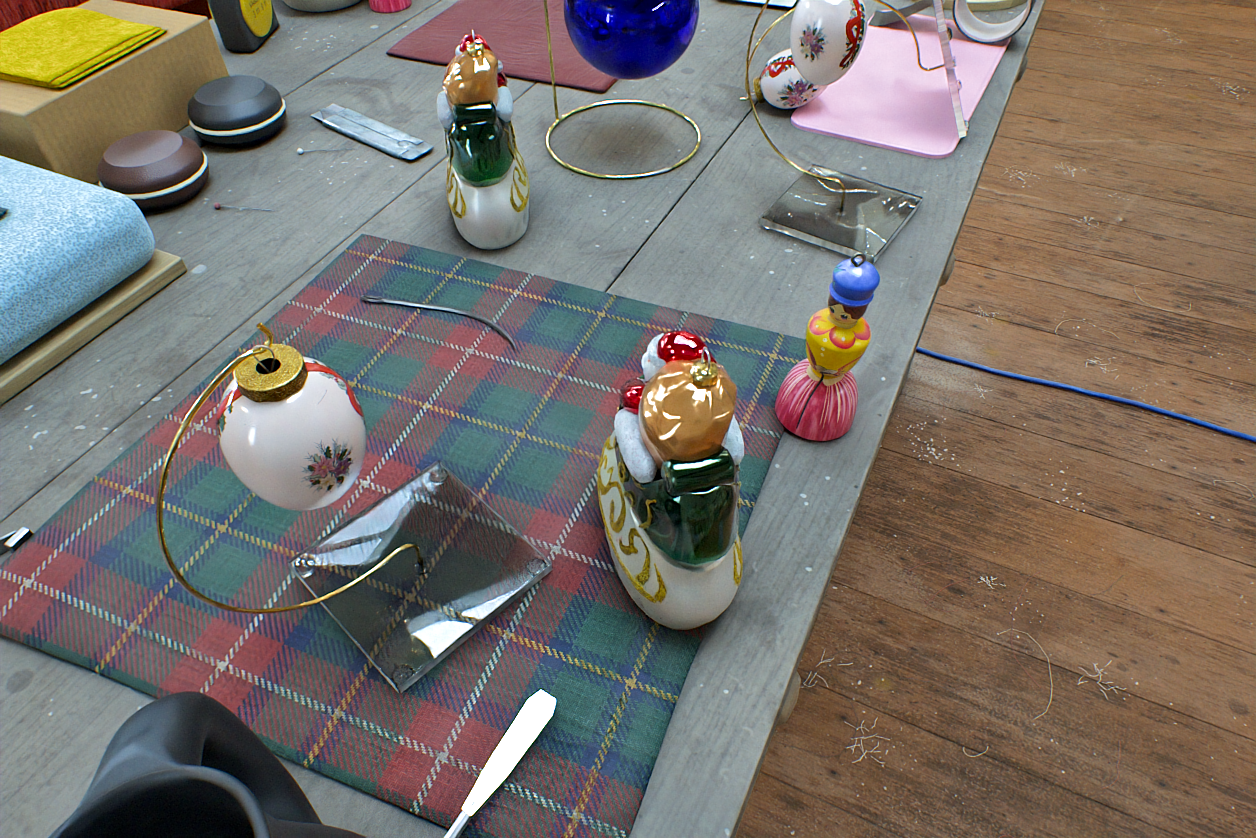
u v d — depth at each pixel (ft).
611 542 1.255
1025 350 5.773
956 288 6.256
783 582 1.315
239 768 0.918
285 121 2.400
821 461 1.484
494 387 1.615
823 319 1.390
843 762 3.870
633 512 1.163
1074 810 3.706
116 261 1.749
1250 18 9.522
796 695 1.488
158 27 2.259
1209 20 9.508
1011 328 5.935
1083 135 7.780
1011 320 5.993
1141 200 7.016
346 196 2.118
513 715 1.164
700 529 1.076
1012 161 7.486
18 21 3.474
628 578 1.217
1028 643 4.261
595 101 2.445
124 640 1.253
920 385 5.559
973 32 2.646
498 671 1.210
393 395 1.605
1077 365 5.660
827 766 3.859
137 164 2.012
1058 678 4.129
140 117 2.243
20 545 1.371
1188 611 4.371
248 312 1.805
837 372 1.419
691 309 1.782
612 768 1.112
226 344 1.733
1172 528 4.731
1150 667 4.159
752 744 1.141
